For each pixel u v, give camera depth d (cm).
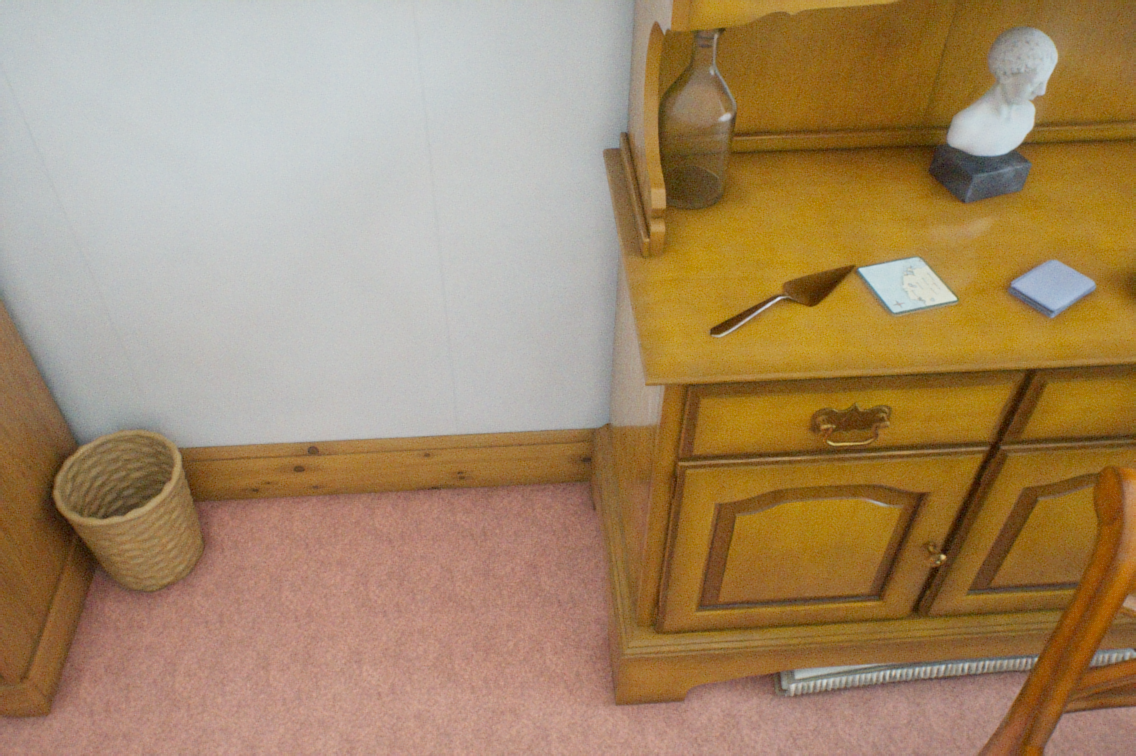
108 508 181.5
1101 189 137.5
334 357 171.5
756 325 116.2
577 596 179.1
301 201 148.2
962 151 136.0
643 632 152.7
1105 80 140.9
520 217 153.2
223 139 139.9
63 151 139.4
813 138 142.6
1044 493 133.8
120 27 127.3
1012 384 116.5
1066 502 134.7
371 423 184.2
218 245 152.8
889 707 164.0
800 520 133.2
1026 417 121.7
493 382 178.7
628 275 123.0
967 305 119.1
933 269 124.2
